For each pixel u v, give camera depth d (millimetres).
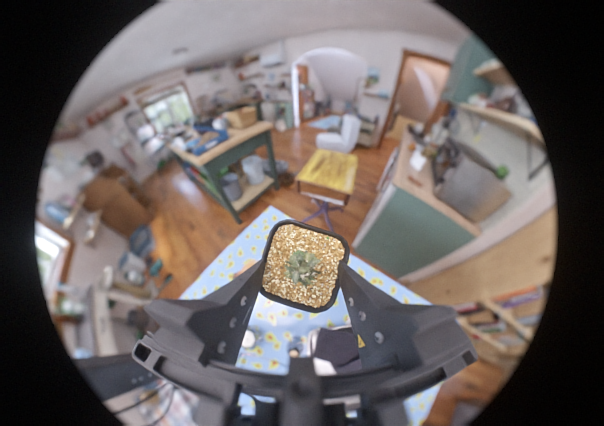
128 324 552
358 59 2018
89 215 752
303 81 3270
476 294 314
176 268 1242
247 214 1643
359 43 1202
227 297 61
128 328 583
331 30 1190
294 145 2725
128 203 1262
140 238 1440
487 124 344
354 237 1397
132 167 2190
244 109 1148
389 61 1209
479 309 319
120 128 1463
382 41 989
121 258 967
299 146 2683
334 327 276
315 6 581
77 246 450
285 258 118
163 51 743
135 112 1453
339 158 1002
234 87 3281
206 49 1332
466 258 479
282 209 1660
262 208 1686
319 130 3321
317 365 245
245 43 1587
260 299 350
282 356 262
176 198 1979
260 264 101
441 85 1390
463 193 366
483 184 275
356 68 2362
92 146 1046
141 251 1323
